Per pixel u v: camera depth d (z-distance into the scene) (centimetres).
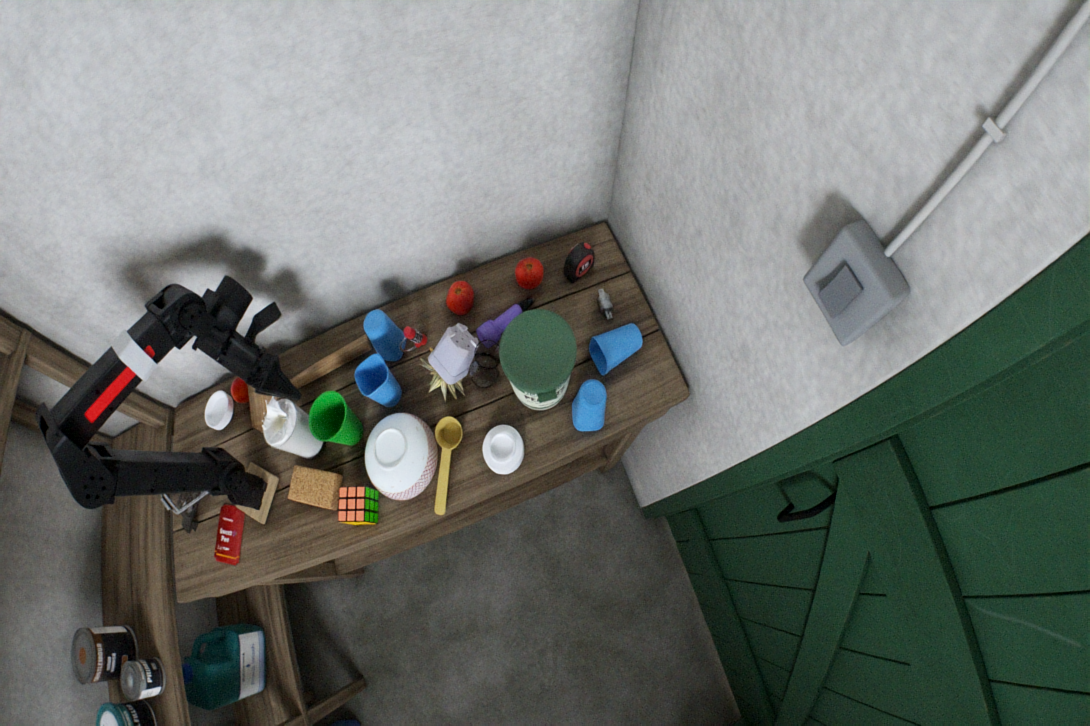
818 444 43.6
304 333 76.8
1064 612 16.2
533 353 62.8
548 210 81.6
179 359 61.7
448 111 53.6
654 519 141.4
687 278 64.9
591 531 139.7
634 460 132.0
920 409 27.7
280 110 40.6
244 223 49.9
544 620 126.6
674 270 68.5
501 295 82.0
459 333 68.5
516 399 72.9
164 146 34.0
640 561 135.2
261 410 64.4
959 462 28.7
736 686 107.3
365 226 63.6
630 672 119.1
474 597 129.1
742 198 45.0
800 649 63.2
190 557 56.6
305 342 77.0
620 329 73.3
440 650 120.8
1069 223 11.9
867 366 32.9
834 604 51.2
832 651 52.8
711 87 42.9
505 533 138.8
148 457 37.9
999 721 21.5
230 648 70.4
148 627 48.5
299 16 33.2
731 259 51.3
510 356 62.5
